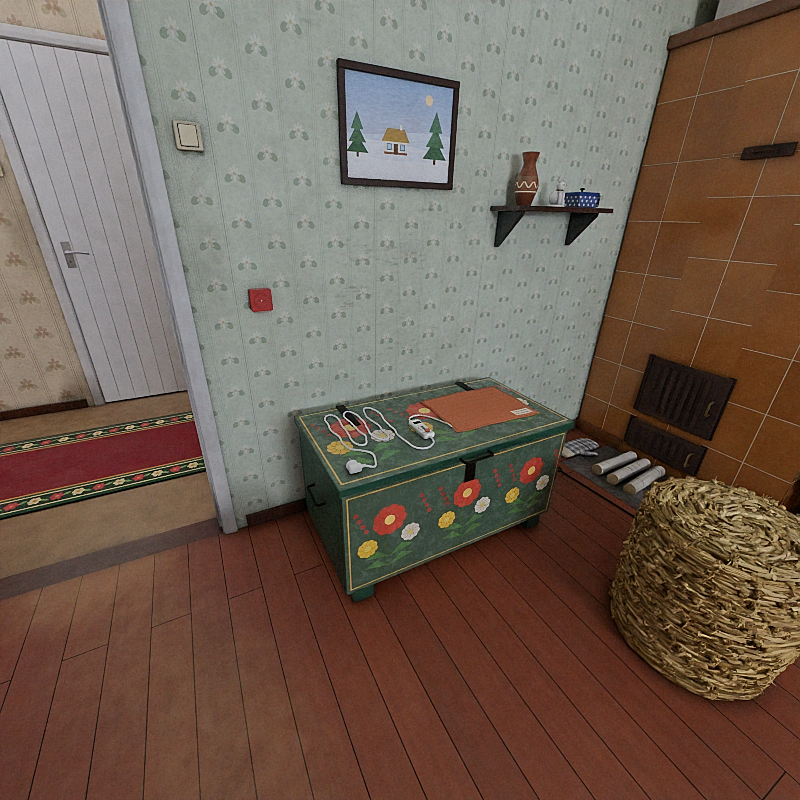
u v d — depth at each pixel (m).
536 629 1.317
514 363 2.106
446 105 1.405
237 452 1.573
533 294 1.972
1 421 2.546
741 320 1.710
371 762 0.990
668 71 1.779
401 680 1.166
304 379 1.582
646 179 1.943
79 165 2.266
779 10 1.428
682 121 1.767
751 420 1.745
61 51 2.066
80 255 2.424
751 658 1.026
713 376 1.825
